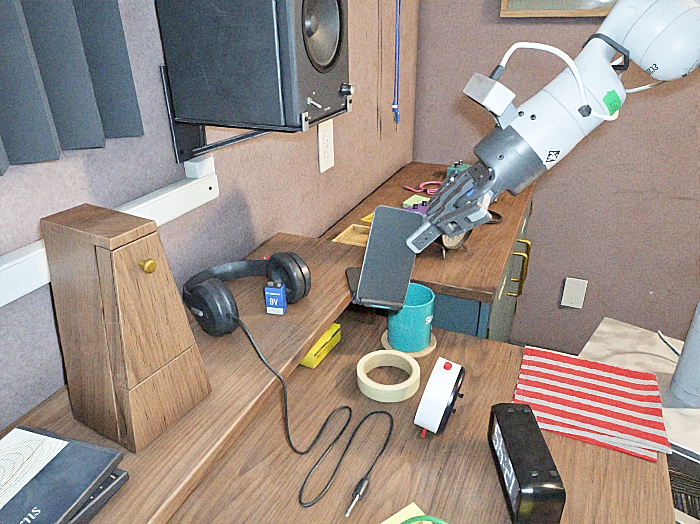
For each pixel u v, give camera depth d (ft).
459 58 5.335
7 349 1.806
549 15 4.798
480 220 1.768
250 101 1.953
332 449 2.284
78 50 1.710
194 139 2.481
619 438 2.300
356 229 3.922
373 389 2.538
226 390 1.946
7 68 1.550
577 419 2.404
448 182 2.063
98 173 2.031
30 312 1.863
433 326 3.422
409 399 2.566
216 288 2.168
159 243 1.549
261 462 2.225
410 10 5.071
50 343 1.962
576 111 1.692
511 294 4.357
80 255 1.493
